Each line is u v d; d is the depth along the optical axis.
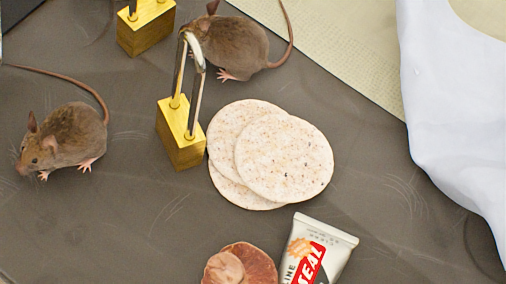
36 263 0.558
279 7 0.653
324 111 0.624
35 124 0.563
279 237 0.583
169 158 0.597
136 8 0.594
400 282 0.580
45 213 0.572
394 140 0.621
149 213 0.580
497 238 0.552
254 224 0.585
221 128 0.602
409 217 0.599
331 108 0.626
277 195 0.584
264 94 0.624
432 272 0.585
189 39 0.515
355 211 0.596
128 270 0.563
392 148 0.619
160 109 0.581
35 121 0.564
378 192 0.604
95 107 0.606
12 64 0.612
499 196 0.552
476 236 0.599
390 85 0.637
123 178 0.587
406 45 0.612
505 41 0.664
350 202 0.599
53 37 0.624
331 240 0.572
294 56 0.640
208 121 0.611
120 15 0.603
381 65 0.643
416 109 0.608
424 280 0.582
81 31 0.628
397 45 0.652
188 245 0.574
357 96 0.632
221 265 0.511
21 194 0.575
